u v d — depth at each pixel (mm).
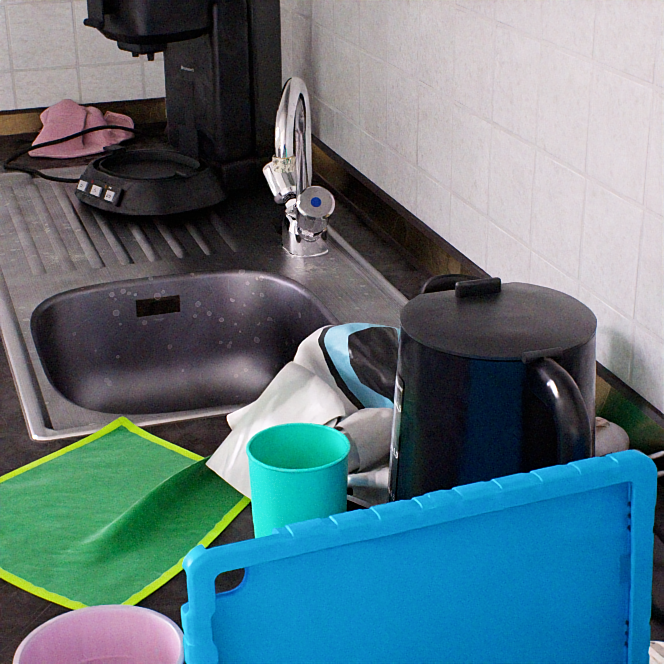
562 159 1284
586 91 1224
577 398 845
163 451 1204
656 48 1106
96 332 1606
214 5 1791
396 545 754
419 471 936
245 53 1839
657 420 1163
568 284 1306
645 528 802
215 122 1850
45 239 1742
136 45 1778
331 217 1802
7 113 2172
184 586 1012
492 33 1394
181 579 1020
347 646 761
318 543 722
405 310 947
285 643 745
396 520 736
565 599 809
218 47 1810
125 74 2216
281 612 739
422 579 767
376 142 1767
